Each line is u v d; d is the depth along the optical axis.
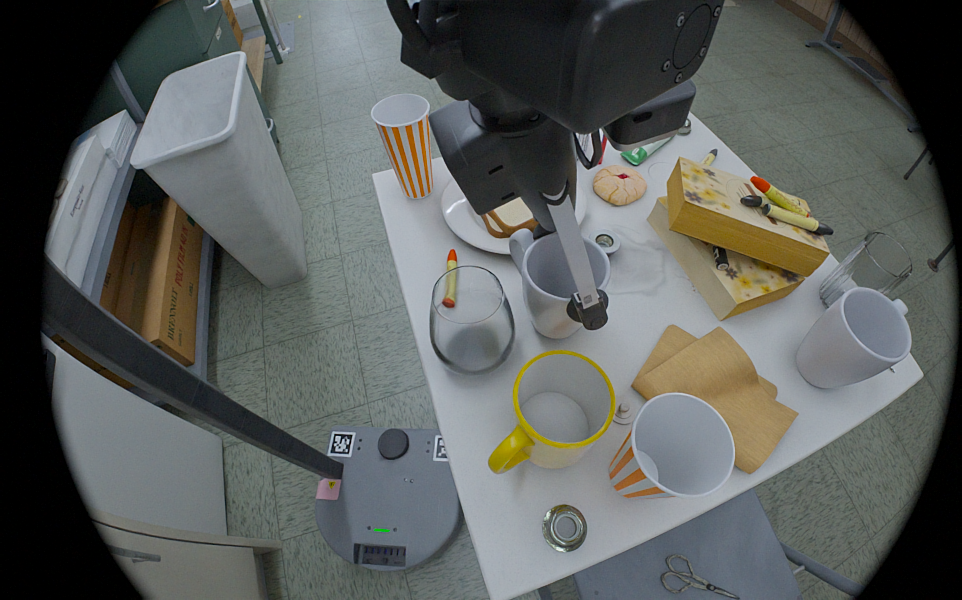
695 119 0.680
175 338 1.048
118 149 0.952
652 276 0.495
